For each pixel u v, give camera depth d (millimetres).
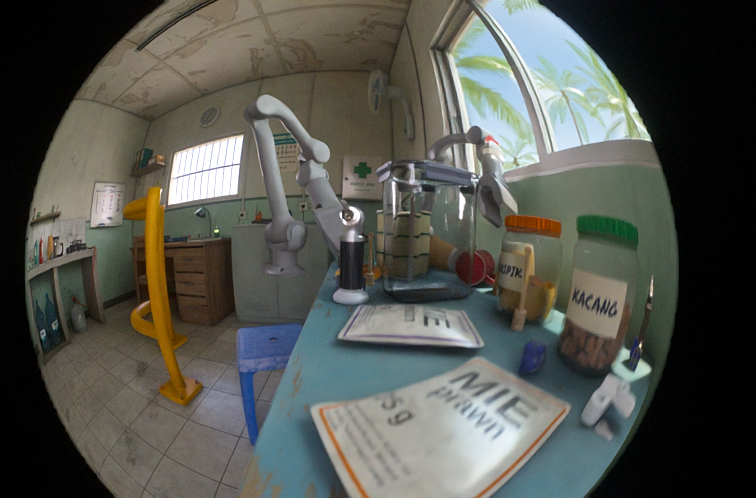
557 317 269
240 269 1946
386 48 1507
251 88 2003
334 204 584
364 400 130
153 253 785
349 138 2173
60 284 640
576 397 92
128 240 2166
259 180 2226
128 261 2196
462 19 420
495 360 189
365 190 2123
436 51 799
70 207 732
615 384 50
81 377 416
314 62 1794
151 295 795
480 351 211
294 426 121
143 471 246
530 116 373
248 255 1927
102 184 1334
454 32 564
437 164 325
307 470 86
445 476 62
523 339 222
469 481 55
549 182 353
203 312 1833
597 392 65
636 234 63
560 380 125
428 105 1067
